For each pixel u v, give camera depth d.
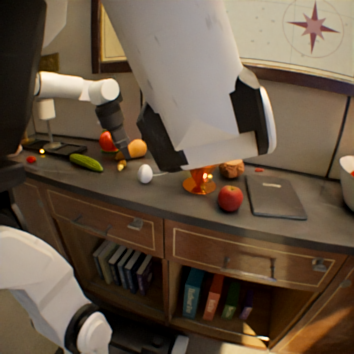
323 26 0.484
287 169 0.744
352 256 0.421
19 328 0.808
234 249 0.525
